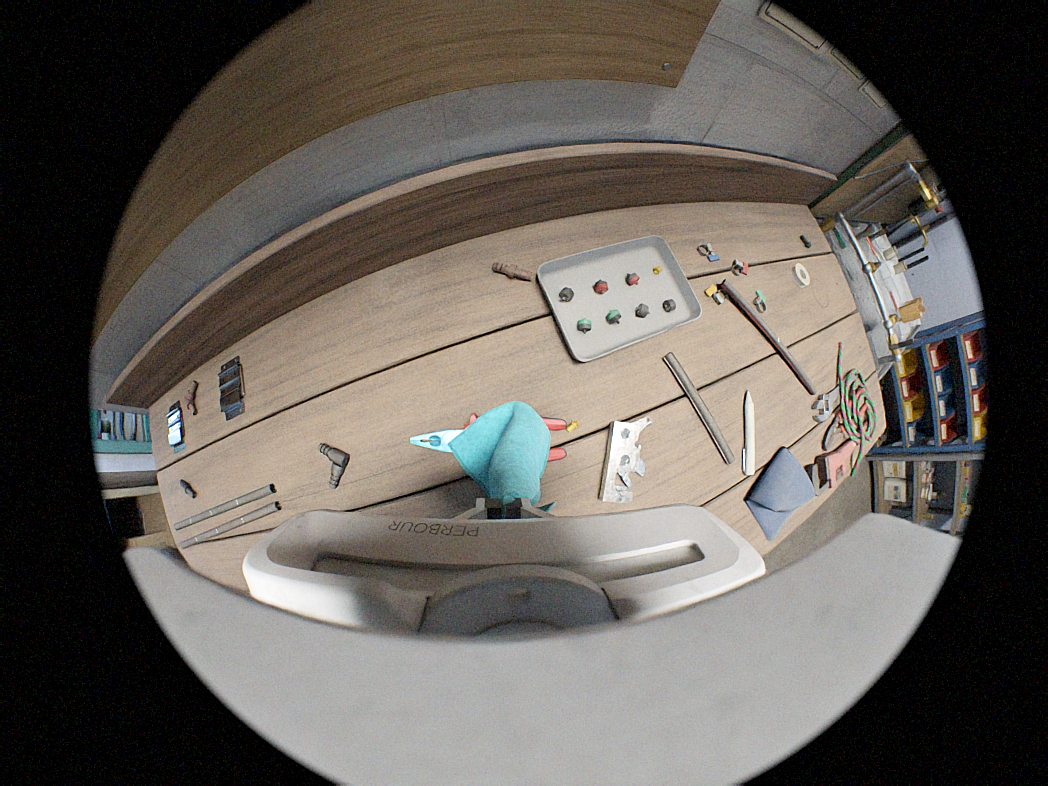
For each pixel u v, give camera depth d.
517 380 0.403
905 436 1.087
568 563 0.097
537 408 0.401
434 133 0.251
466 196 0.328
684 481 0.406
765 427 0.432
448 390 0.393
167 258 0.164
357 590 0.057
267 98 0.102
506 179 0.320
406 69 0.148
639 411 0.414
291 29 0.057
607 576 0.089
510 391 0.401
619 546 0.105
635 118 0.296
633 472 0.401
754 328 0.455
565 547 0.106
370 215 0.290
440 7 0.097
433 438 0.368
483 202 0.350
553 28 0.141
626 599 0.073
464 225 0.384
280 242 0.257
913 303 0.590
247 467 0.341
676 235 0.464
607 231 0.450
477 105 0.231
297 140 0.162
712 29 0.138
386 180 0.290
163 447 0.309
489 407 0.395
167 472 0.303
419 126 0.233
